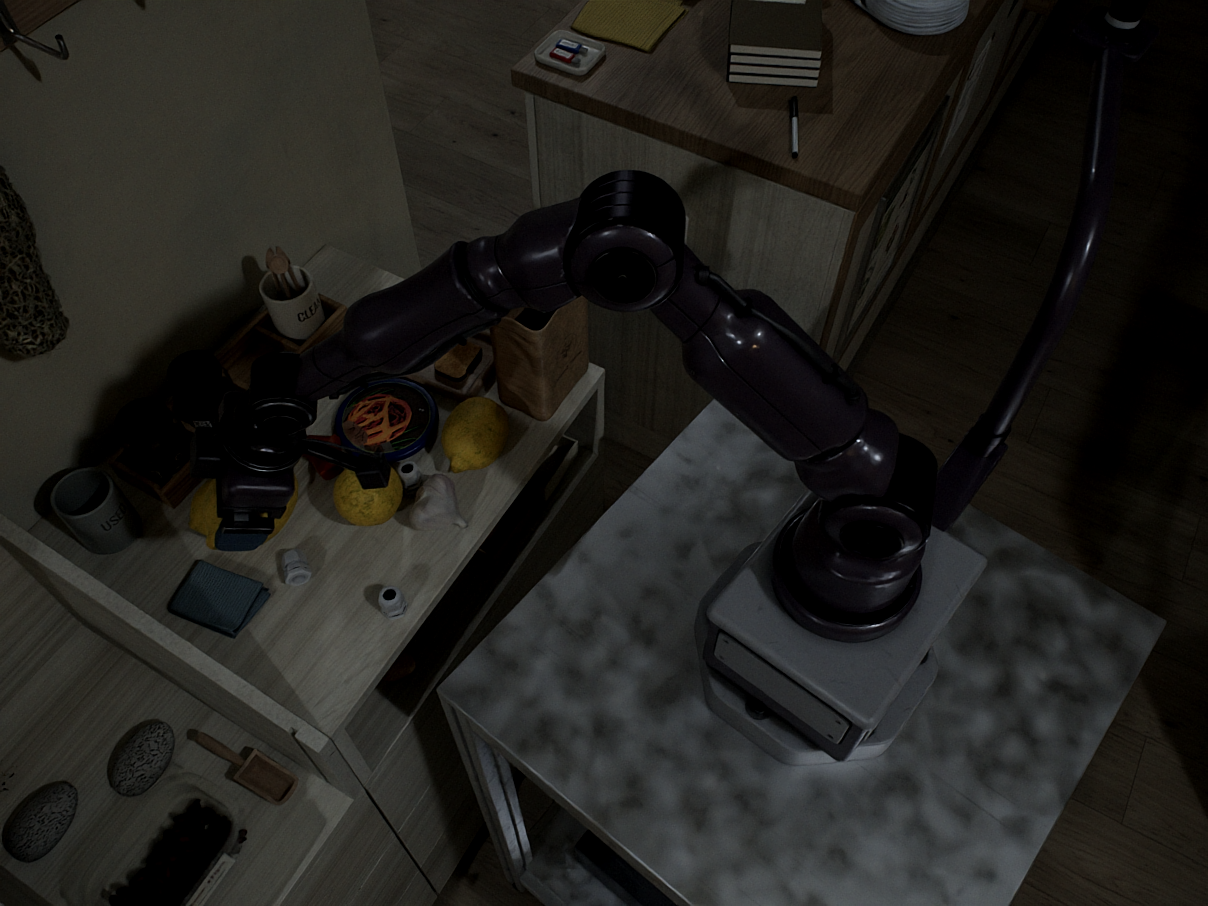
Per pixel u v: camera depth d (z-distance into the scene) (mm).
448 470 1194
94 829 1132
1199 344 2503
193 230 1182
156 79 1046
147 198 1102
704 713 1006
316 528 1150
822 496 746
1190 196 2807
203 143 1139
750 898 909
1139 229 2734
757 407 681
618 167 1683
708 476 1166
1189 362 2471
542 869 1675
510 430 1227
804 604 852
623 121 1602
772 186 1542
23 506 1134
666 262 596
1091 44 894
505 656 1042
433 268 651
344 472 1105
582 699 1015
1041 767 974
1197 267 2652
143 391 1223
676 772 973
